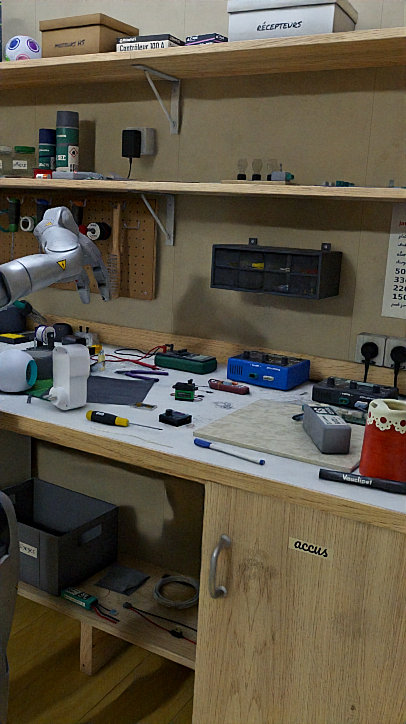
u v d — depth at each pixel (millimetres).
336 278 1652
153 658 1938
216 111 1787
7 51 1930
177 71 1719
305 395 1576
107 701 1759
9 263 1206
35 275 1218
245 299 1829
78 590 1871
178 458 1142
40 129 1961
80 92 1996
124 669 1885
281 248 1658
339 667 1082
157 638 1718
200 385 1617
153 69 1704
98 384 1559
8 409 1348
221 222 1829
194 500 2015
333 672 1088
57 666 1883
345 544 1044
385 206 1606
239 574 1151
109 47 1718
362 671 1062
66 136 1908
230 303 1853
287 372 1587
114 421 1276
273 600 1124
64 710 1720
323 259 1553
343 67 1577
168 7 1810
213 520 1160
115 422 1276
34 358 1567
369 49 1401
